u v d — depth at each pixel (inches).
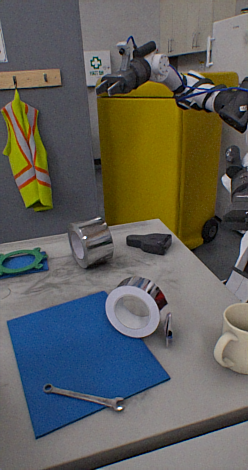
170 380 22.44
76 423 20.05
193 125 88.82
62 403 21.13
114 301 25.46
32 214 94.25
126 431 19.43
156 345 25.37
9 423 20.29
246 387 21.63
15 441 19.26
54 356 24.71
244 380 22.12
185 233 103.06
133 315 27.20
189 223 102.87
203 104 51.54
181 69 199.53
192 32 158.69
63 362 24.15
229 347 22.17
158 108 86.11
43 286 33.36
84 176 93.59
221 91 48.61
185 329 26.75
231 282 47.99
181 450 18.29
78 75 82.41
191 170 94.21
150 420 19.96
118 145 101.90
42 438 19.33
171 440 19.84
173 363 23.72
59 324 27.87
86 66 186.08
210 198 106.58
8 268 36.53
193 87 50.17
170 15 177.29
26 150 80.96
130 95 91.70
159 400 21.13
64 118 85.75
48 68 80.05
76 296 31.55
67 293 32.06
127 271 35.01
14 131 80.09
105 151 107.36
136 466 17.68
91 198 96.90
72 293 32.02
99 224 34.54
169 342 24.45
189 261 36.12
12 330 27.52
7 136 83.99
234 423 22.67
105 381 22.46
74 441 19.07
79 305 30.02
